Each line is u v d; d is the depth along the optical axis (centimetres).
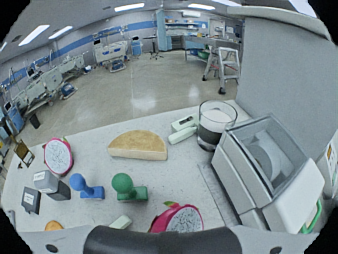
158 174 24.7
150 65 360.8
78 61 376.9
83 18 280.1
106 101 206.0
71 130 152.8
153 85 237.0
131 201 19.7
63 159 23.2
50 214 13.8
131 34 497.5
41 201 15.4
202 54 297.7
